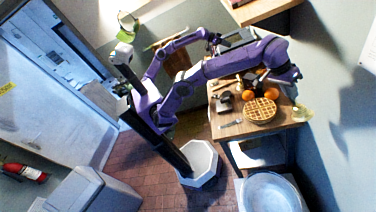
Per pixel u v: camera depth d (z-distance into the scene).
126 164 2.215
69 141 2.021
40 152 1.710
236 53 0.486
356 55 0.357
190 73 0.554
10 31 3.614
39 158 1.828
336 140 0.540
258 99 0.884
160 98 0.836
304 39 0.549
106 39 1.643
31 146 1.651
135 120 0.910
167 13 1.441
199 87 2.068
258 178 0.833
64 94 2.131
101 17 1.488
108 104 3.075
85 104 2.448
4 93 1.572
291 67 0.468
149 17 1.472
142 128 0.961
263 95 0.933
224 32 1.544
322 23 0.436
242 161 1.318
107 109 3.016
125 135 2.731
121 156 2.383
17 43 1.842
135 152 2.310
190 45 1.655
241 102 0.970
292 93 0.517
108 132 2.638
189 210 1.438
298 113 0.554
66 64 4.669
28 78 1.799
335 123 0.516
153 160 2.051
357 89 0.383
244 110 0.869
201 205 1.424
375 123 0.361
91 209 1.265
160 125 0.765
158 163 1.980
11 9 1.468
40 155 1.712
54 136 1.878
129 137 2.639
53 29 4.508
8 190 1.535
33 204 1.661
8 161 1.590
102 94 3.005
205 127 2.066
